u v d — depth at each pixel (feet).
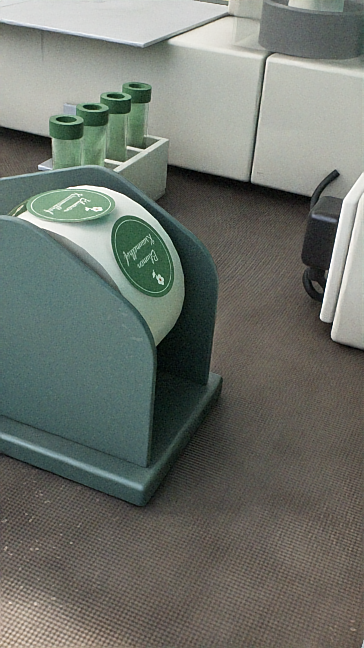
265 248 1.927
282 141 2.084
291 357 1.514
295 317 1.648
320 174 2.084
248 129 2.107
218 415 1.341
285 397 1.401
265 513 1.149
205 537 1.100
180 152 2.225
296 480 1.216
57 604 0.985
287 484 1.206
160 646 0.945
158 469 1.153
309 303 1.704
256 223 2.054
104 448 1.162
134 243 1.112
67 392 1.138
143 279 1.097
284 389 1.421
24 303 1.089
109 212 1.106
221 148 2.166
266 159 2.127
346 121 1.988
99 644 0.941
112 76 2.199
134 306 1.076
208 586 1.027
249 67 2.025
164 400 1.291
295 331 1.599
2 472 1.182
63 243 1.055
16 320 1.111
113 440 1.146
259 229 2.022
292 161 2.099
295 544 1.102
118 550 1.068
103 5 2.372
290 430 1.321
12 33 2.266
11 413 1.212
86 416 1.146
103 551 1.065
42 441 1.181
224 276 1.783
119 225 1.100
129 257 1.091
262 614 0.996
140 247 1.120
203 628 0.971
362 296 1.485
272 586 1.035
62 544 1.070
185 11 2.390
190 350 1.309
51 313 1.076
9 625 0.954
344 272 1.486
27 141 2.469
